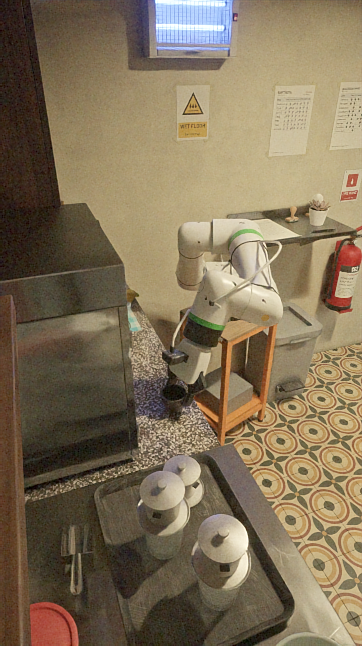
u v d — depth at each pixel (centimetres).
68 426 88.3
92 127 166.7
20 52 92.8
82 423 89.2
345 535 172.0
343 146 210.4
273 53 176.6
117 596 67.5
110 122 168.1
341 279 236.5
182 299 223.0
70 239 85.1
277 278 238.5
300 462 204.1
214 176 194.8
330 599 151.2
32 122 100.3
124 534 78.5
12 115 98.1
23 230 90.0
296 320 233.3
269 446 212.9
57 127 162.4
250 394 217.2
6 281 68.5
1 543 28.3
